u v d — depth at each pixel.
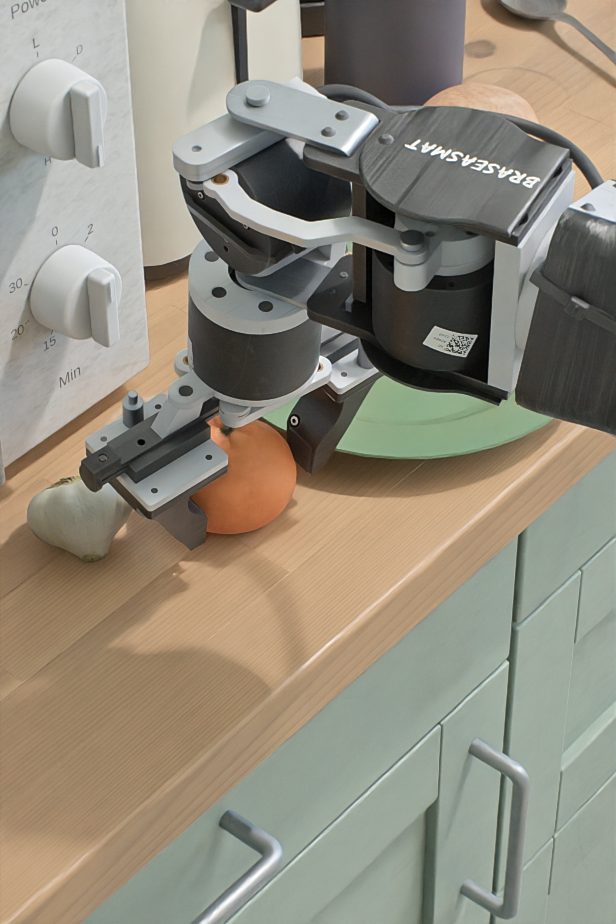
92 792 0.921
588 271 0.787
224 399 0.935
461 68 1.276
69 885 0.894
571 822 1.446
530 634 1.255
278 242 0.853
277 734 0.978
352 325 0.873
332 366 0.980
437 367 0.853
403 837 1.262
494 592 1.192
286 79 1.180
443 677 1.188
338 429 1.022
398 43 1.233
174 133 1.119
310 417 1.022
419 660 1.156
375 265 0.842
